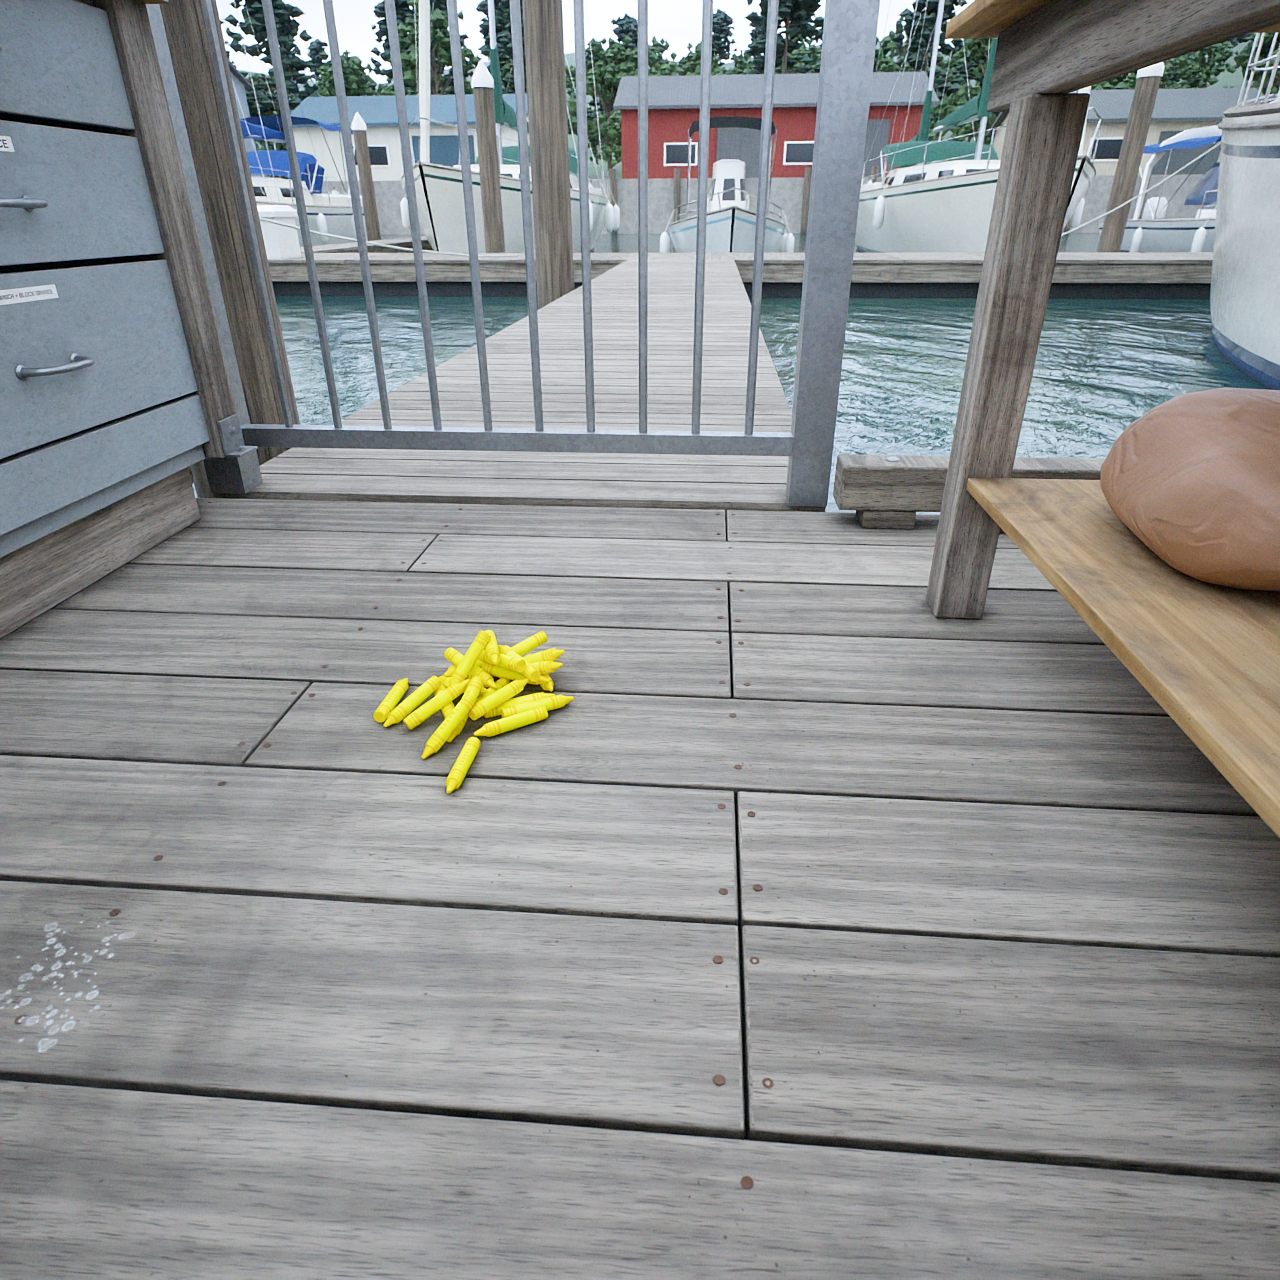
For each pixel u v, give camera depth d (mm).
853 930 724
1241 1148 549
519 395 2805
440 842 819
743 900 749
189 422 1542
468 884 768
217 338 1593
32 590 1267
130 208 1365
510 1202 521
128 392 1376
